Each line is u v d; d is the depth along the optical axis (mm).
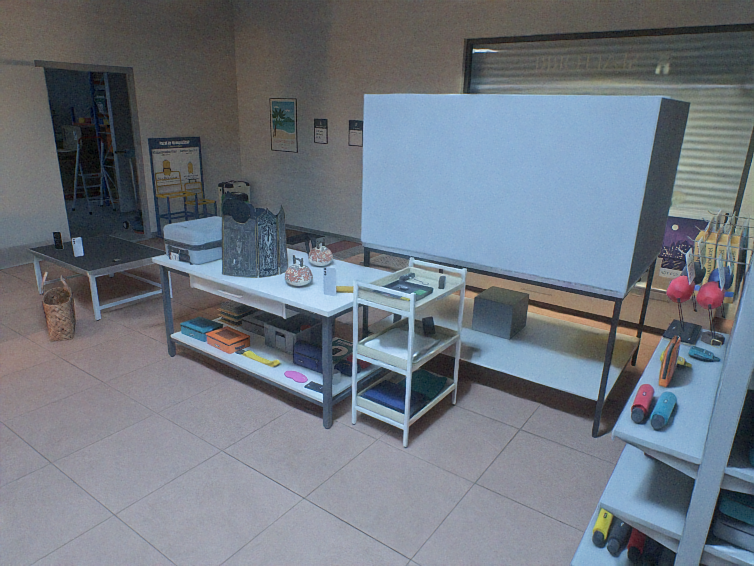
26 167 5810
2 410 3188
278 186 7920
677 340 2151
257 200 8263
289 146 7591
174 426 3075
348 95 6791
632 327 4668
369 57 6476
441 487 2635
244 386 3530
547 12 5185
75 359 3837
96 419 3123
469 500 2552
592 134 2668
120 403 3294
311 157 7405
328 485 2629
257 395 3425
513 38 5494
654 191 2873
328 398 3012
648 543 2109
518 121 2864
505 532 2364
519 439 3036
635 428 1830
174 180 7363
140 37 6618
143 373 3665
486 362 3444
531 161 2876
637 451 2206
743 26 4396
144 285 5417
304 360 3375
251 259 3273
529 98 2802
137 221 7774
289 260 3704
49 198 6074
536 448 2959
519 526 2400
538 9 5226
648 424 1856
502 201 3025
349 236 7335
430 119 3158
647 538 2179
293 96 7330
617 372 3356
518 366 3401
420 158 3260
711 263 1998
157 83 6919
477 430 3111
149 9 6638
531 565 2196
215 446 2905
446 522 2413
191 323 3851
